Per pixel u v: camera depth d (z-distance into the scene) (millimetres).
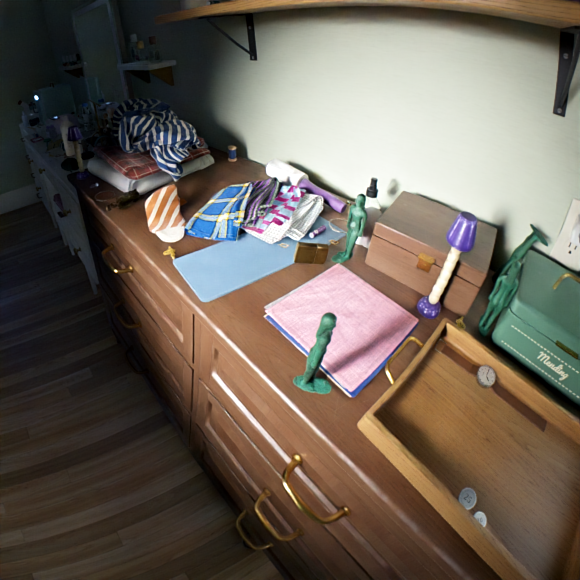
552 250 152
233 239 579
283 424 330
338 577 160
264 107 802
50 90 2229
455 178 356
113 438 976
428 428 163
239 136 939
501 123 242
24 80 2601
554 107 132
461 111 317
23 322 1630
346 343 317
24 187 2902
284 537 278
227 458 522
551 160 153
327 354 316
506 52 197
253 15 714
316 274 448
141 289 763
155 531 629
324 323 253
